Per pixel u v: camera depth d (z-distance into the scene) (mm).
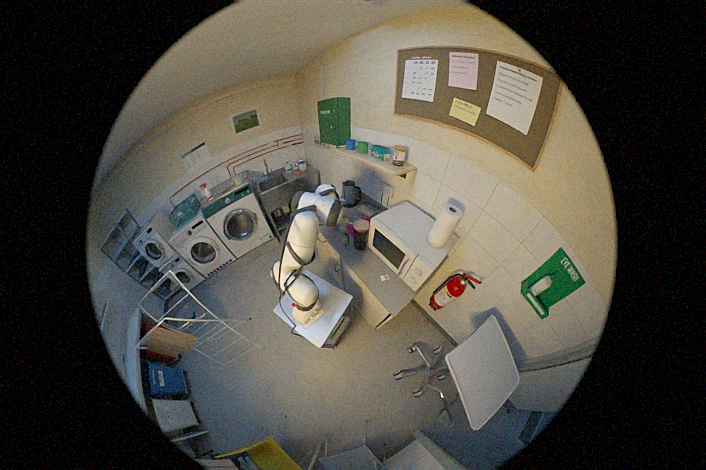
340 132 1055
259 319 1460
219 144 1181
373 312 1108
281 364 1144
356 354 1273
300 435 583
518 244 443
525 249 408
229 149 1335
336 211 533
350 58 550
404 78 462
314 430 654
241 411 621
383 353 1269
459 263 865
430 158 707
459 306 990
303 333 720
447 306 1123
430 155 695
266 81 963
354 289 1235
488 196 520
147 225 564
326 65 724
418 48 257
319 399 924
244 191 1354
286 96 1303
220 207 1239
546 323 269
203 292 1569
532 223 340
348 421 757
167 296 1196
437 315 1299
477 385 337
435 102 455
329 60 660
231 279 1788
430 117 538
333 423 735
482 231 631
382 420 749
